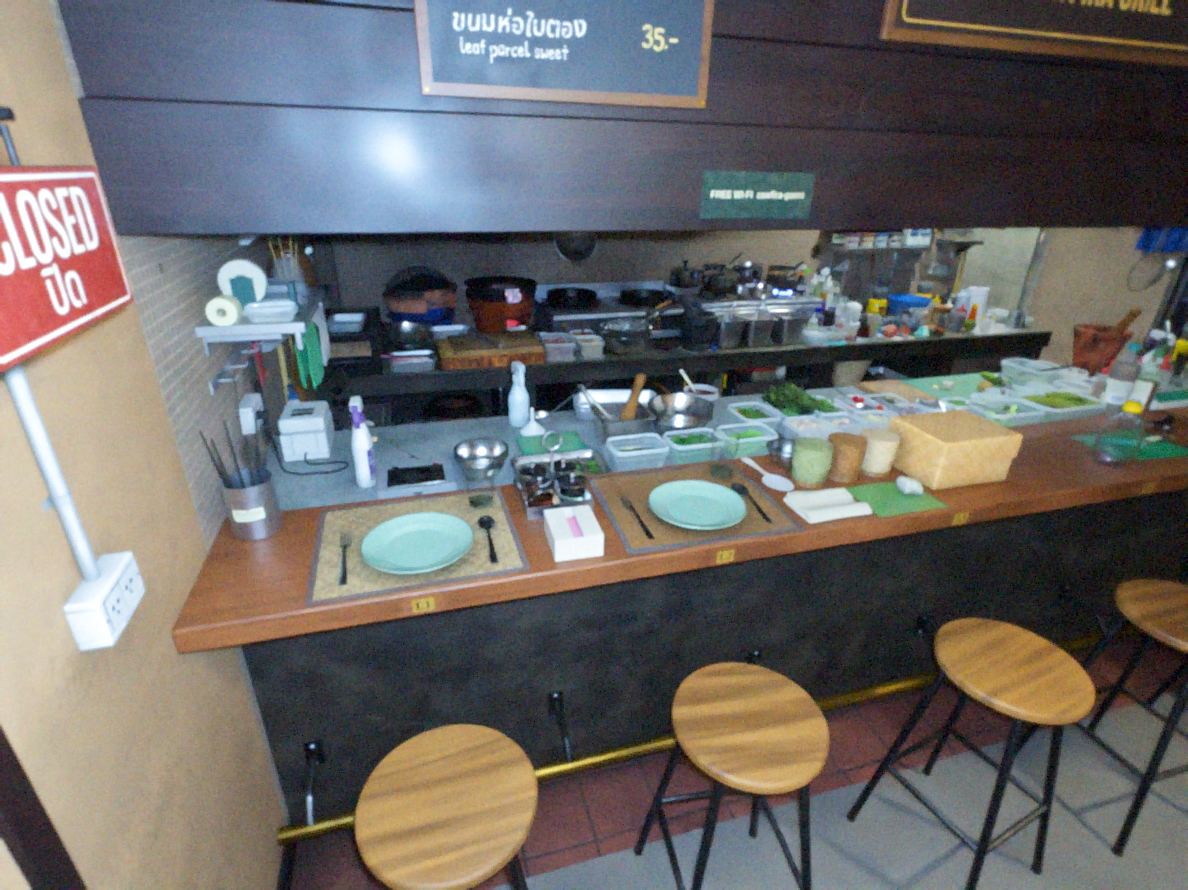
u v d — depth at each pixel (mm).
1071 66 1418
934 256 4572
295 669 1486
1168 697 2222
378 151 1074
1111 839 1741
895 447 1616
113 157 976
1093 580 2302
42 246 491
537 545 1323
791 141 1273
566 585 1262
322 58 1024
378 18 1023
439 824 1066
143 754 928
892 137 1332
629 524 1403
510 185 1156
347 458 1821
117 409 961
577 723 1836
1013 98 1408
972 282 5567
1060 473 1692
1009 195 1475
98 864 786
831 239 4277
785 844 1461
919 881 1628
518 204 1174
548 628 1656
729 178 1266
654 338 3659
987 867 1664
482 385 3073
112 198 997
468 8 1038
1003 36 1323
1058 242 4849
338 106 1057
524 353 3104
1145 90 1498
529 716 1769
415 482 1628
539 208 1187
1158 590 1710
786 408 2026
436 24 1035
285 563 1247
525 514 1432
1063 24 1351
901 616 2065
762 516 1442
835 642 2022
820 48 1243
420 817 1077
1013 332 3971
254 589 1169
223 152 1013
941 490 1588
